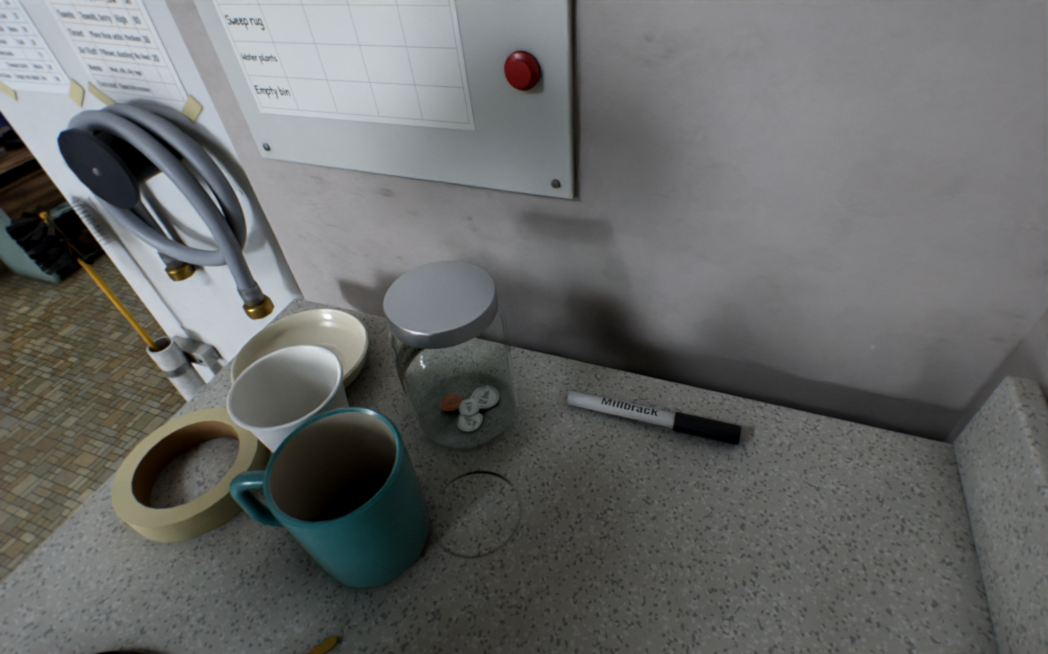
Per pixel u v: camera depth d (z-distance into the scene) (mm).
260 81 465
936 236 366
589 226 458
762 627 329
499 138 422
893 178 351
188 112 587
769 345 476
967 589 338
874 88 321
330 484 380
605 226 452
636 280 479
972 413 441
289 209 576
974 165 330
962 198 345
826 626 327
